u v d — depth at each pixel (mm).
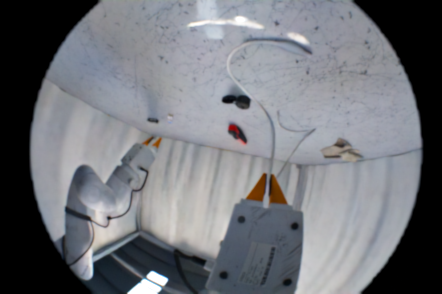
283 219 74
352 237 203
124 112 394
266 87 158
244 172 898
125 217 683
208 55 116
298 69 103
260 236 67
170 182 916
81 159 310
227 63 123
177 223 859
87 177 108
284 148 485
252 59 112
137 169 252
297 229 65
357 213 245
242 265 51
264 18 54
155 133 823
